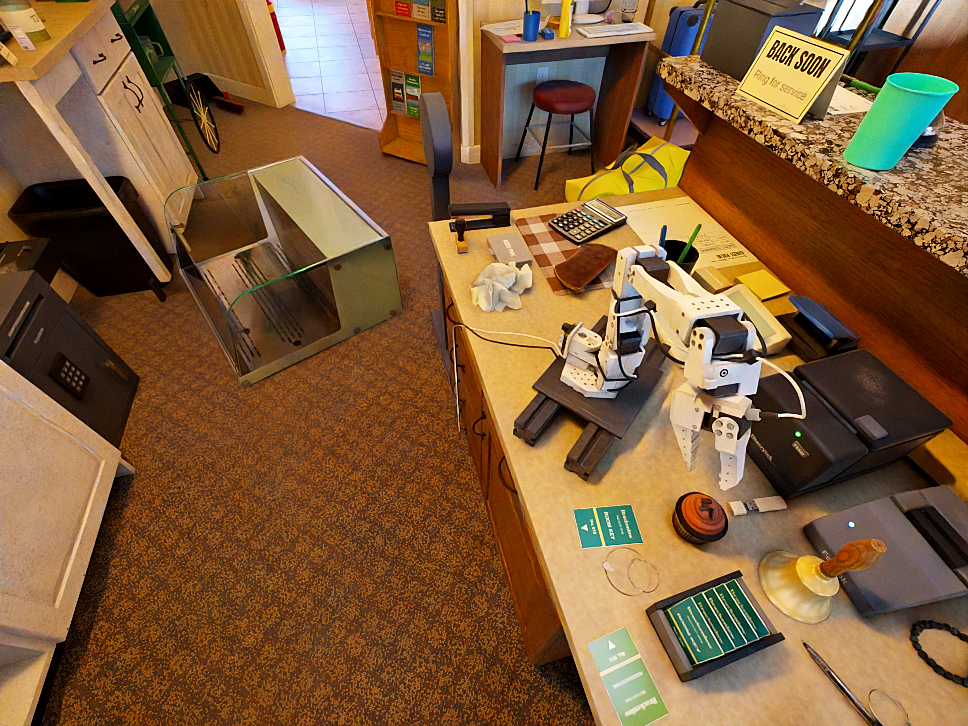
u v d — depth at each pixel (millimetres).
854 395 607
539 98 2435
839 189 648
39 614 1027
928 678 512
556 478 660
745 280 946
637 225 1093
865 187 615
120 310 1966
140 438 1556
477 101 2630
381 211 2512
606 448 676
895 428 574
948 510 553
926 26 2740
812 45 715
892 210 589
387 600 1233
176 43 3333
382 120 3312
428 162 1238
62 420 1196
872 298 797
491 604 1229
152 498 1417
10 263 1512
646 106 2709
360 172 2798
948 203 580
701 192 1144
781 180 922
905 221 578
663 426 720
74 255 1846
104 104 1742
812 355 802
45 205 1859
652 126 2667
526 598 939
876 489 656
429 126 1100
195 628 1189
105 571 1279
